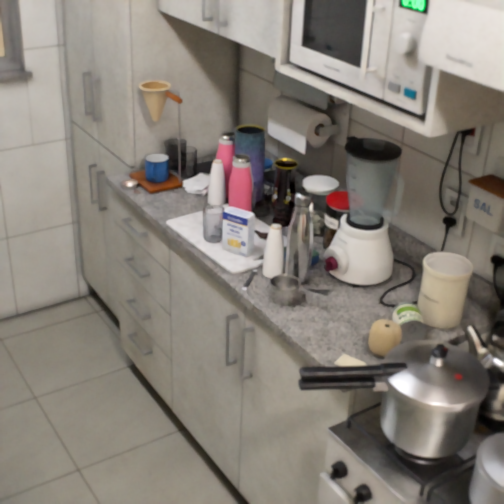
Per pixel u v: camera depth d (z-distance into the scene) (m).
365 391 1.779
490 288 1.989
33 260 3.375
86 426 2.823
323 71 1.773
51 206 3.312
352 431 1.661
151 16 2.534
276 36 2.001
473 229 2.021
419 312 1.880
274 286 2.040
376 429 1.669
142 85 2.520
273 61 2.465
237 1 2.118
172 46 2.626
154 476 2.616
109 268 3.202
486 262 2.009
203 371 2.426
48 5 2.930
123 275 2.842
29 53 2.969
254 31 2.082
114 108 2.743
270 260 2.095
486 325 1.959
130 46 2.539
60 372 3.099
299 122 2.375
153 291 2.625
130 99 2.625
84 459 2.673
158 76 2.646
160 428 2.831
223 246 2.223
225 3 2.173
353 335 1.890
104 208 3.050
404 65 1.545
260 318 1.983
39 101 3.077
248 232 2.157
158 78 2.650
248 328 2.064
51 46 3.009
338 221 2.200
